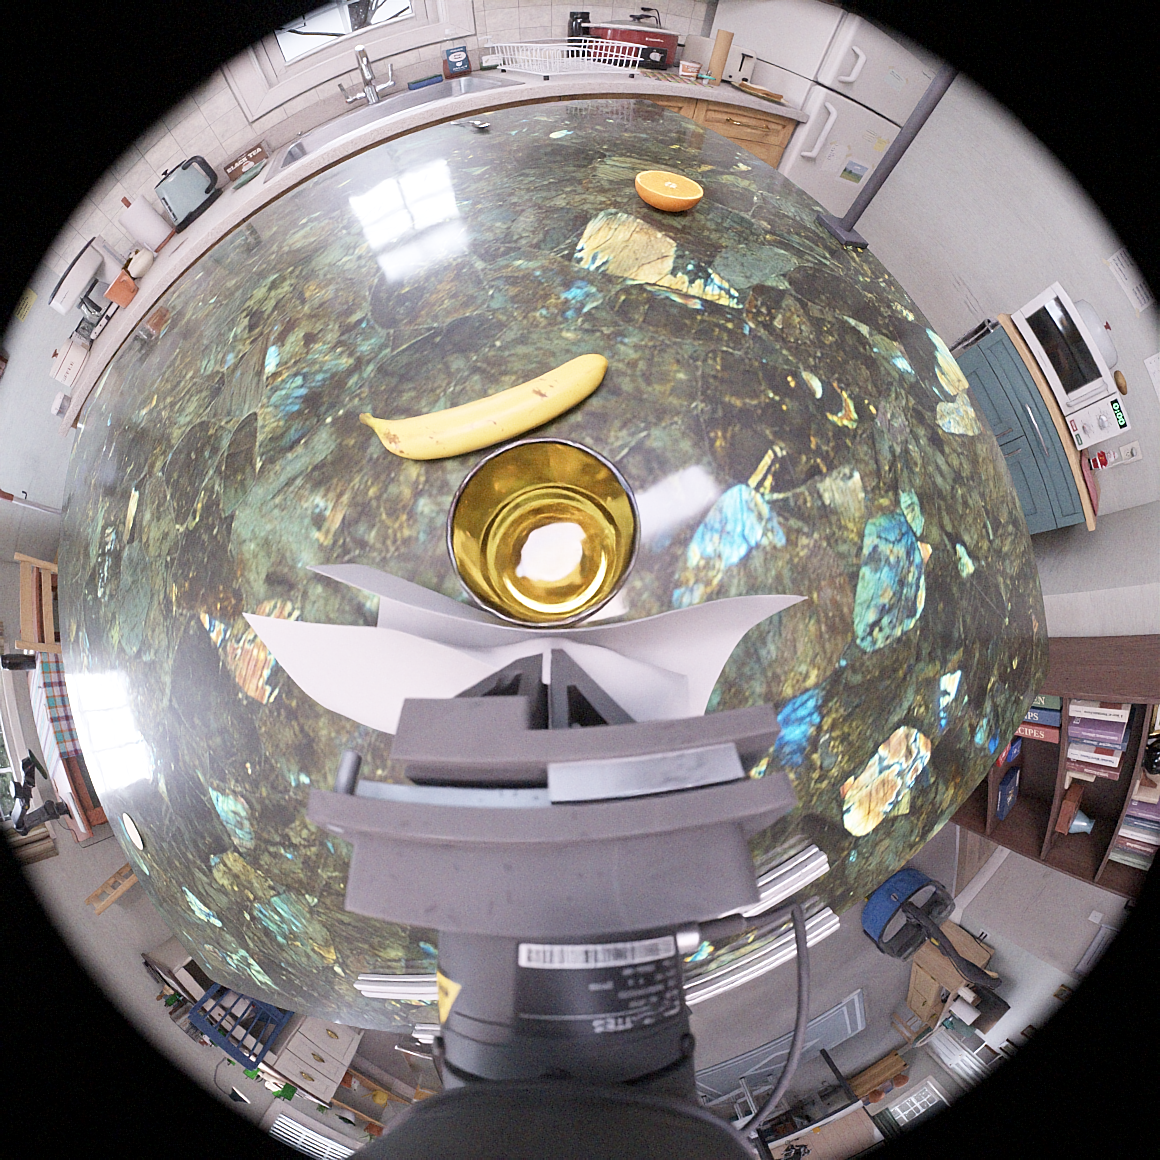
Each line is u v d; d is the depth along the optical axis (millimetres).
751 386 243
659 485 233
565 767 71
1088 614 384
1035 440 535
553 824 60
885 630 231
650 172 233
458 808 61
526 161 269
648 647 216
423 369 235
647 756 72
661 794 68
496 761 70
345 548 222
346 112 292
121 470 216
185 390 228
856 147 431
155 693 200
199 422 225
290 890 192
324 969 181
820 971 979
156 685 201
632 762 72
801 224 274
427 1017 181
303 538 221
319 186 267
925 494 243
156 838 176
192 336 235
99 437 217
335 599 219
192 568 214
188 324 237
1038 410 478
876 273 273
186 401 227
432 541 224
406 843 57
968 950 626
